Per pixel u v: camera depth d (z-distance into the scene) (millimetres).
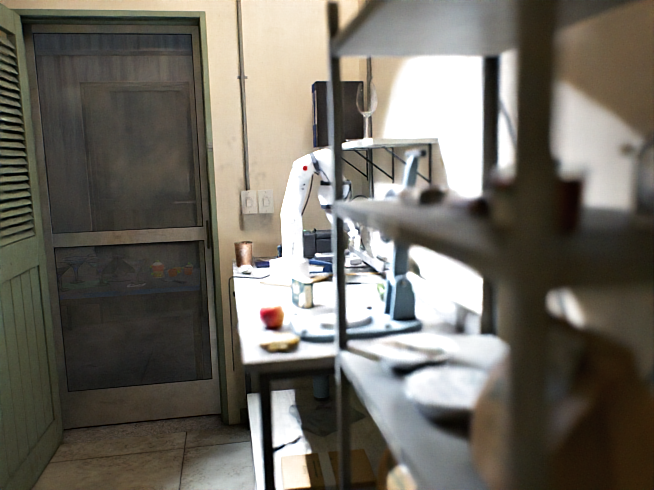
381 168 2686
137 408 3182
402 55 1321
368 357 1336
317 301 2013
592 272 515
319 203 3064
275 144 2982
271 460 1484
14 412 2423
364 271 2530
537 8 470
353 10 2956
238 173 2970
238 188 2981
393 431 969
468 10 934
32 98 2873
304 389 3077
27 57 2844
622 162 1072
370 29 1048
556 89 483
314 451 2416
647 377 941
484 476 806
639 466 663
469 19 995
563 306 1171
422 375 1102
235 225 3004
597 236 654
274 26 2901
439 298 1784
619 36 1062
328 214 2319
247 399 2980
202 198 3081
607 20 1092
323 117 2767
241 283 2354
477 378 1079
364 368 1266
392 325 1616
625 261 519
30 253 2669
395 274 1675
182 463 2756
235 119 2931
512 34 497
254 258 2940
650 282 527
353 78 3004
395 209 1084
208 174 2982
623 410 661
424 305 1915
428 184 2086
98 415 3151
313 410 2814
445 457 880
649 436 659
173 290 3280
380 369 1257
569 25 1064
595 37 1129
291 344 1488
